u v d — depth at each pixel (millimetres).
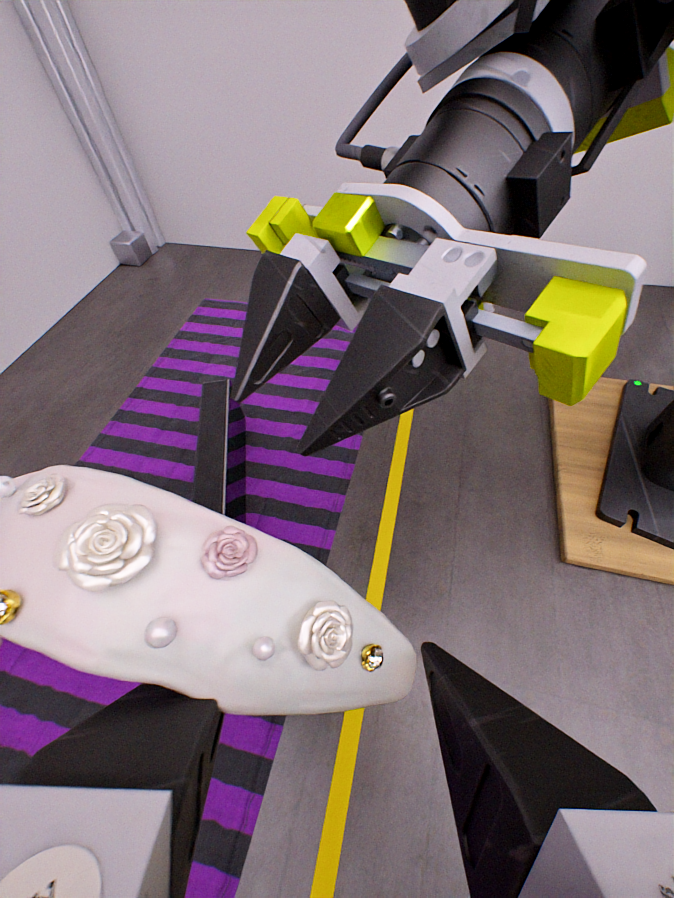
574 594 294
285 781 237
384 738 248
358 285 160
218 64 447
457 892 207
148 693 80
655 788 228
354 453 379
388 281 154
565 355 105
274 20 407
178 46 443
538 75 128
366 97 439
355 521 337
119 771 61
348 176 507
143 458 386
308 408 415
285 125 479
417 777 236
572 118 135
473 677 103
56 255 513
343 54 415
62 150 497
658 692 256
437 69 149
